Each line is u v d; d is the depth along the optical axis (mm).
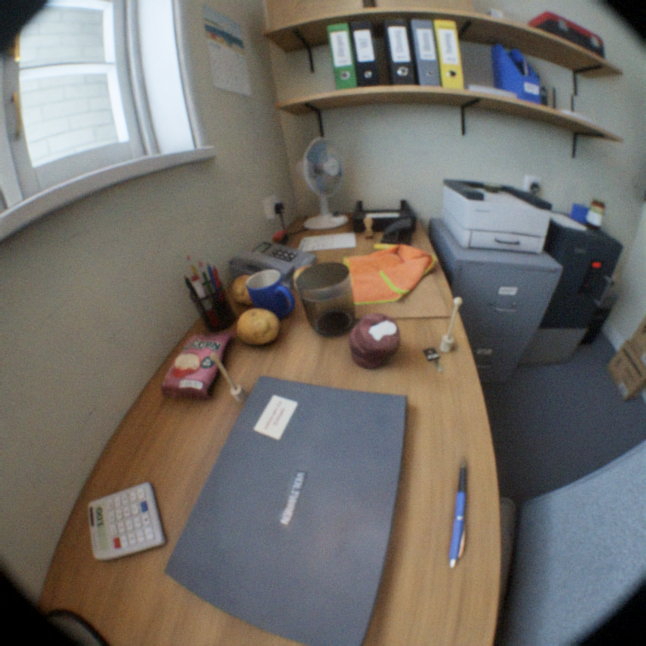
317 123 940
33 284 178
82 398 257
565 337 900
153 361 433
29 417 151
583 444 621
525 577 153
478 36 432
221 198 634
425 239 801
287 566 150
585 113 473
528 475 641
